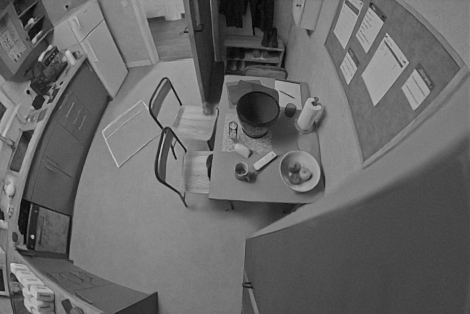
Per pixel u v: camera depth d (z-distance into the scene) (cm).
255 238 78.7
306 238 20.7
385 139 55.3
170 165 193.6
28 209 93.9
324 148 115.6
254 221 173.1
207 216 173.9
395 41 42.0
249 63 254.6
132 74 254.1
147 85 242.1
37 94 119.7
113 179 184.8
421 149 6.0
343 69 84.0
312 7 103.6
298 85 143.7
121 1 152.1
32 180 101.1
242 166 110.4
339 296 11.0
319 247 16.7
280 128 126.8
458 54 18.1
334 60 93.5
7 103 82.8
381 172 9.2
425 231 5.2
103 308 72.1
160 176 108.3
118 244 157.0
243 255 160.2
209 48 205.2
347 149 86.5
